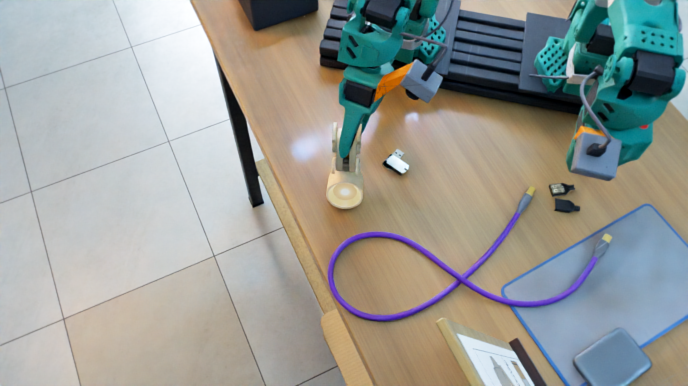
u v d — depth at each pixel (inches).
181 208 66.07
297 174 31.93
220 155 69.47
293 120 33.61
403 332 27.93
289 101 34.24
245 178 61.50
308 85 34.82
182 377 57.37
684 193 31.81
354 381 50.25
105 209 65.84
